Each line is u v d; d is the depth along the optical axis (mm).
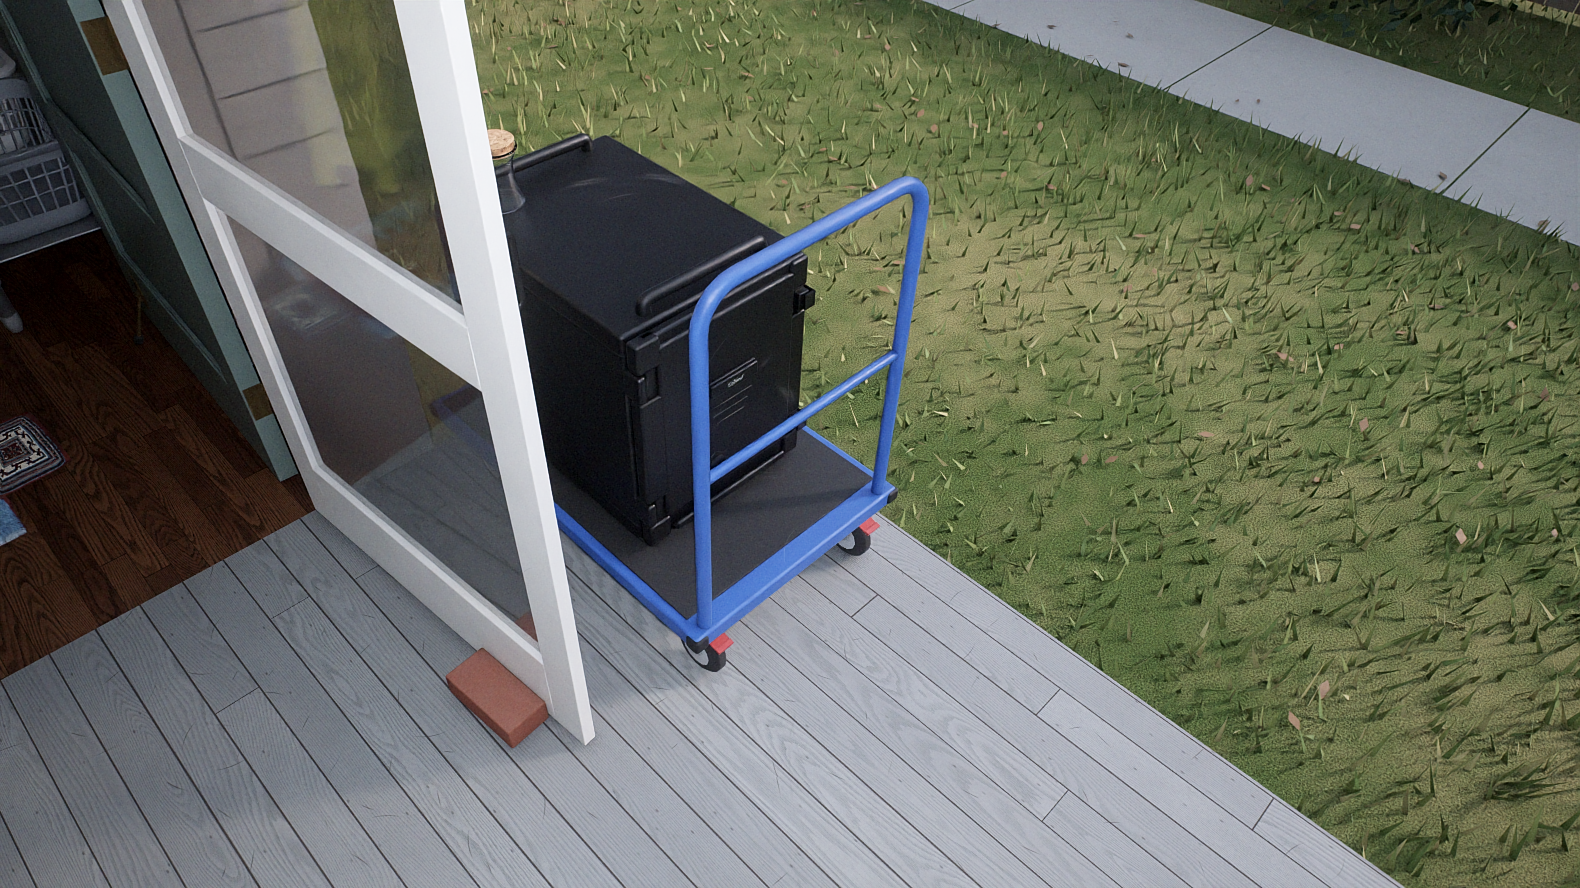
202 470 2445
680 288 1762
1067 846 1844
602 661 2094
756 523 2102
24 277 2978
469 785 1890
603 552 2038
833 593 2240
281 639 2107
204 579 2211
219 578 2214
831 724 2007
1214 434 2873
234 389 2263
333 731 1960
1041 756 1972
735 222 1959
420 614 2164
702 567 1784
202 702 1996
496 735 1965
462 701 2005
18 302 2892
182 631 2113
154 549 2266
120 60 1732
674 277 1757
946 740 1990
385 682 2042
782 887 1774
